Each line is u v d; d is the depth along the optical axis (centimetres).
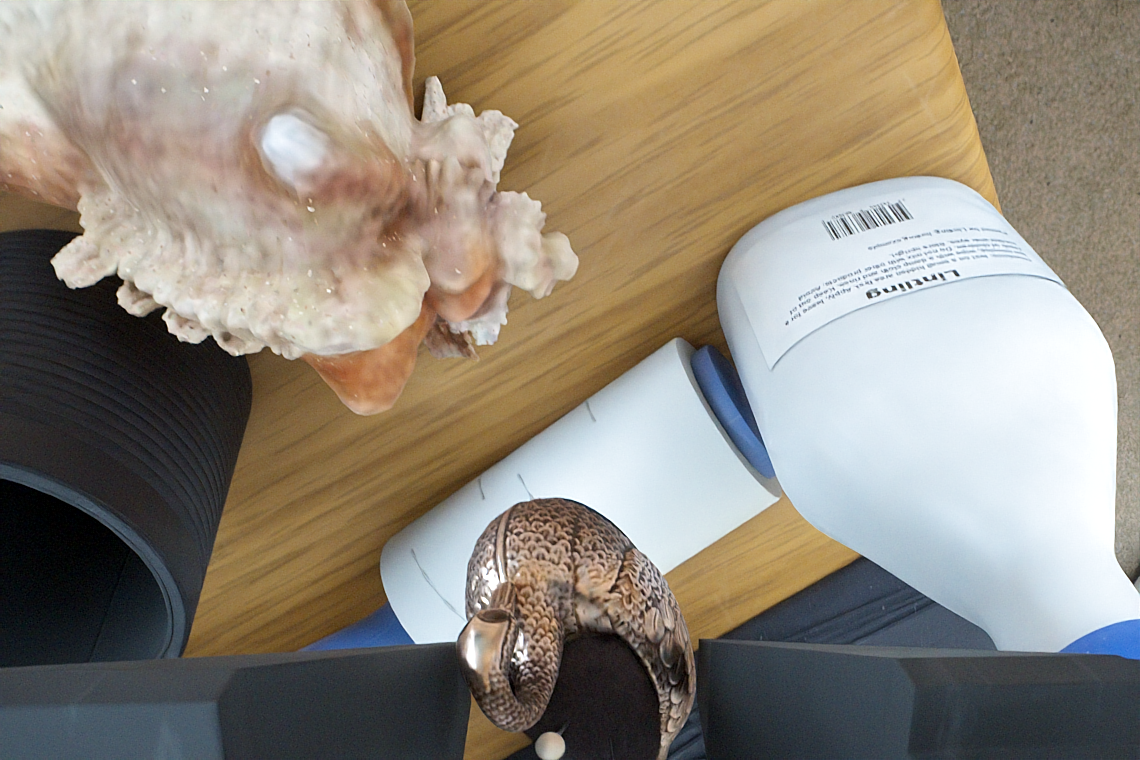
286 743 8.4
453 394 28.3
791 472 22.3
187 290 19.1
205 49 18.1
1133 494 143.5
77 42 18.8
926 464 19.8
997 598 18.4
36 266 21.8
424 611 27.5
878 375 21.0
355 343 19.2
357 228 19.1
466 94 23.4
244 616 31.6
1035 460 19.2
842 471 20.9
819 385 21.5
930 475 19.6
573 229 26.1
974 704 8.4
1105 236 114.4
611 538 15.0
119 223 20.0
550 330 27.8
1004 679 8.4
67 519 25.5
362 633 29.7
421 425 28.7
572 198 25.6
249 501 29.0
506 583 13.7
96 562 24.7
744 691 12.9
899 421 20.5
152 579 24.0
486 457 29.9
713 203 26.5
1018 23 96.5
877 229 24.7
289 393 27.2
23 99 19.6
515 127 23.5
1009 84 100.2
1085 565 17.8
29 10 19.3
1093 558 18.0
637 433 26.0
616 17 23.1
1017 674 8.6
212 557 29.9
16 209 22.7
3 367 19.2
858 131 26.2
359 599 32.3
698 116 25.0
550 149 24.7
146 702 6.9
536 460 27.0
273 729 8.1
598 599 14.3
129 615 23.3
